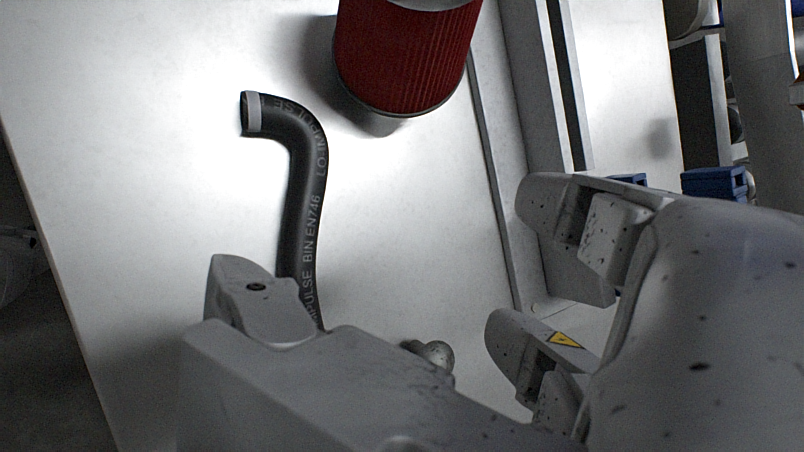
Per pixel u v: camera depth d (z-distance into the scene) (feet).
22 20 0.755
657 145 1.448
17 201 3.009
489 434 0.171
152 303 0.860
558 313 1.303
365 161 1.028
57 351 3.145
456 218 1.139
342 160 1.005
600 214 0.377
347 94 1.002
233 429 0.186
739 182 0.784
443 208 1.122
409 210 1.082
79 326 0.812
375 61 0.767
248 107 0.838
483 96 1.117
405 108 0.903
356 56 0.794
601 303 1.063
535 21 1.026
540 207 0.486
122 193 0.830
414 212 1.088
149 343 0.861
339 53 0.860
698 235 0.187
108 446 3.306
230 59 0.896
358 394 0.181
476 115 1.149
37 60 0.767
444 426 0.171
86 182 0.805
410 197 1.081
